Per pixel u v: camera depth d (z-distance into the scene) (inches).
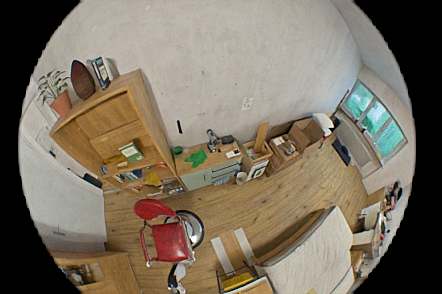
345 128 91.64
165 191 64.58
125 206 57.32
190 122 41.41
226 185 73.04
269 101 46.93
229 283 22.90
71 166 37.52
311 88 48.21
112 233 43.53
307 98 54.83
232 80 33.26
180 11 12.91
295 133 58.84
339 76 45.22
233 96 38.74
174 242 29.99
